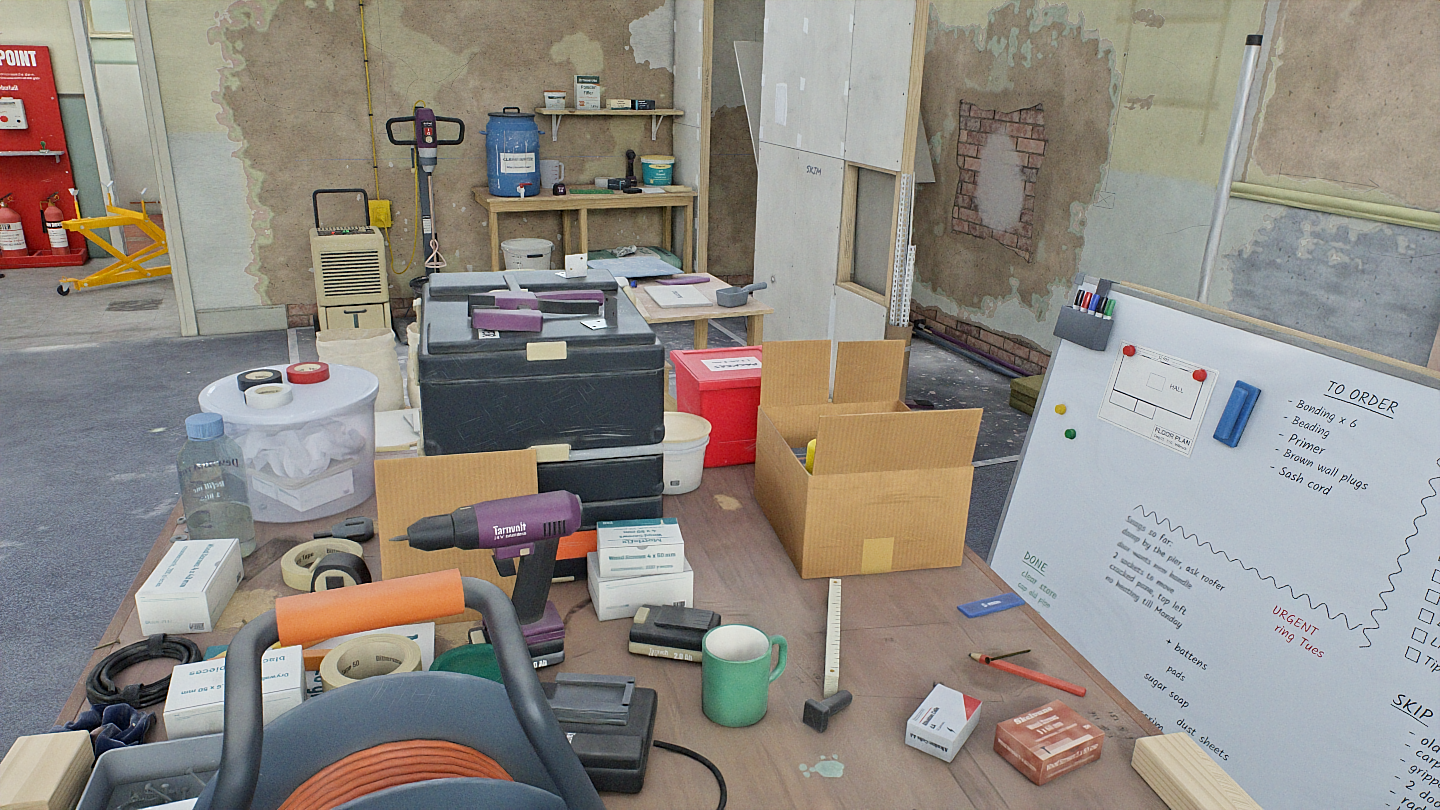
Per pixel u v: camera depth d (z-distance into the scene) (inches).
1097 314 102.11
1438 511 73.09
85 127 290.40
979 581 58.62
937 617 54.73
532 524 46.45
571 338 52.39
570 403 53.25
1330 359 81.16
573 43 241.44
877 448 55.95
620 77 248.75
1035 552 108.72
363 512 64.57
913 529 58.64
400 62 227.39
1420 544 74.01
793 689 48.17
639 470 55.70
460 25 229.92
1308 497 81.91
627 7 243.79
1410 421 75.30
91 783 37.49
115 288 267.37
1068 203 203.14
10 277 275.25
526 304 55.84
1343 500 79.34
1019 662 50.91
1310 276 156.67
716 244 274.57
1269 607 84.18
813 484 56.13
